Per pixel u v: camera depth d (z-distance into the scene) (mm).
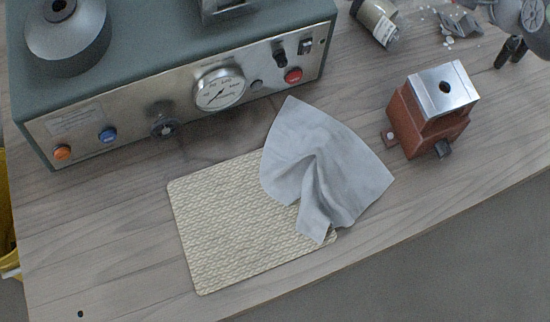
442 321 1479
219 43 553
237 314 596
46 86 517
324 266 615
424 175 673
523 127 718
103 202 626
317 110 699
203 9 534
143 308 579
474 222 1617
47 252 594
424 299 1504
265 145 668
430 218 649
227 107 643
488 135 707
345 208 640
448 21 757
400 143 686
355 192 650
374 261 1543
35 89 515
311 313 1468
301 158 616
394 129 691
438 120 637
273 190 642
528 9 432
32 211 613
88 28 500
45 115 517
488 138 705
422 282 1525
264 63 614
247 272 601
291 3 583
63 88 518
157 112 608
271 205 637
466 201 662
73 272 587
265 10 576
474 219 1621
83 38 497
